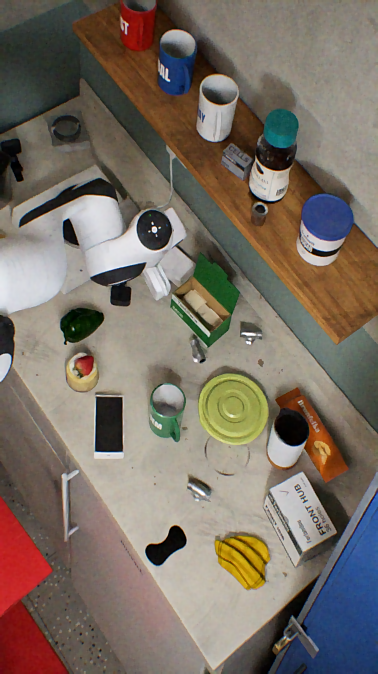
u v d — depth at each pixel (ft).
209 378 7.140
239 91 6.459
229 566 6.331
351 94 5.519
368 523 4.514
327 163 5.983
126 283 7.459
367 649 5.140
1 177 7.493
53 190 7.666
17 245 4.762
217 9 6.271
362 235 5.956
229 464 6.787
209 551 6.433
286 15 5.708
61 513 8.139
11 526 6.414
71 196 5.350
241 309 7.506
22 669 8.755
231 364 7.228
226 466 6.776
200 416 6.839
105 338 7.220
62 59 8.165
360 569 4.790
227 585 6.327
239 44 6.229
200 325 7.176
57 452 7.307
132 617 7.579
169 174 7.839
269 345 7.358
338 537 6.596
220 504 6.619
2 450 9.116
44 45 7.914
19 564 6.287
